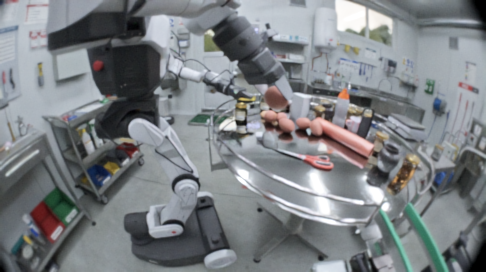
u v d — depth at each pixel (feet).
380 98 7.327
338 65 8.768
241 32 0.895
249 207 4.335
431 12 3.153
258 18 8.260
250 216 4.038
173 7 0.506
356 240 2.893
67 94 3.206
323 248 2.633
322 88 7.797
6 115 0.945
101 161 4.685
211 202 3.718
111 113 1.549
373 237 0.725
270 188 1.309
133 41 1.201
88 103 4.112
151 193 4.565
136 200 4.193
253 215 4.068
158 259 2.267
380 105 7.535
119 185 4.652
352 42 7.896
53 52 0.230
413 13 4.912
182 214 2.658
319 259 2.652
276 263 2.748
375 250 0.628
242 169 1.551
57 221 2.024
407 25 5.896
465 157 2.206
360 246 2.694
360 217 0.918
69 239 2.194
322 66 9.011
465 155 2.226
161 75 1.665
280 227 3.667
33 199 1.771
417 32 5.759
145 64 1.397
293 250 3.013
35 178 2.000
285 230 3.180
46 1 1.185
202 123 9.695
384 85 8.529
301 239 3.015
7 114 1.074
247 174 1.482
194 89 10.909
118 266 2.185
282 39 7.479
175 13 0.572
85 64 3.423
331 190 1.238
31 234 1.125
